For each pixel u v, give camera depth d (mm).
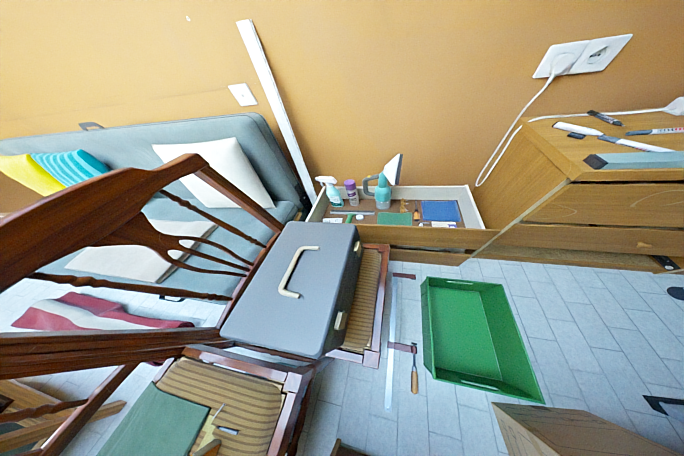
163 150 745
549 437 434
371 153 904
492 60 537
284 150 971
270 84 652
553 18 452
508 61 534
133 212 334
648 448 408
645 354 658
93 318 945
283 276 410
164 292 364
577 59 506
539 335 735
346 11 493
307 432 633
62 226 264
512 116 662
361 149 891
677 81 518
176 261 393
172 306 1042
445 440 582
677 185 396
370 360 448
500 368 670
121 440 387
